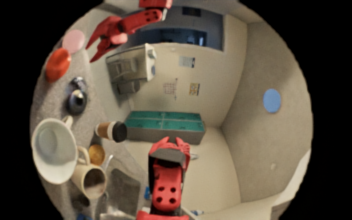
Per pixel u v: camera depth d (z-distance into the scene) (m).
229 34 0.648
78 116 0.133
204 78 1.435
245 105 1.248
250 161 0.995
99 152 0.189
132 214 0.377
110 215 0.249
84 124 0.158
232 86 1.436
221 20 0.768
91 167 0.106
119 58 1.128
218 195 1.040
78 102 0.126
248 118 1.179
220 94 1.626
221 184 1.190
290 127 0.269
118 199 0.437
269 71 0.466
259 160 0.788
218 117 2.081
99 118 0.222
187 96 1.757
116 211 0.346
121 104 1.602
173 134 1.675
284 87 0.281
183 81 1.529
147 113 1.970
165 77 1.492
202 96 1.721
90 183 0.119
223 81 1.405
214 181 1.257
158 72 1.421
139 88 1.549
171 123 1.726
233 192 1.012
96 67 0.697
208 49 1.001
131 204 0.445
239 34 0.550
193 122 1.764
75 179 0.068
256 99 0.928
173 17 1.007
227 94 1.594
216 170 1.419
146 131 1.664
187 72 1.391
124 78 1.473
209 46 1.640
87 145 0.167
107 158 0.259
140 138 1.854
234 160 1.479
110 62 0.942
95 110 0.199
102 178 0.140
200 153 1.729
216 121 2.185
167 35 3.543
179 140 0.190
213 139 2.007
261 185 0.554
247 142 1.170
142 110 2.087
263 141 0.779
